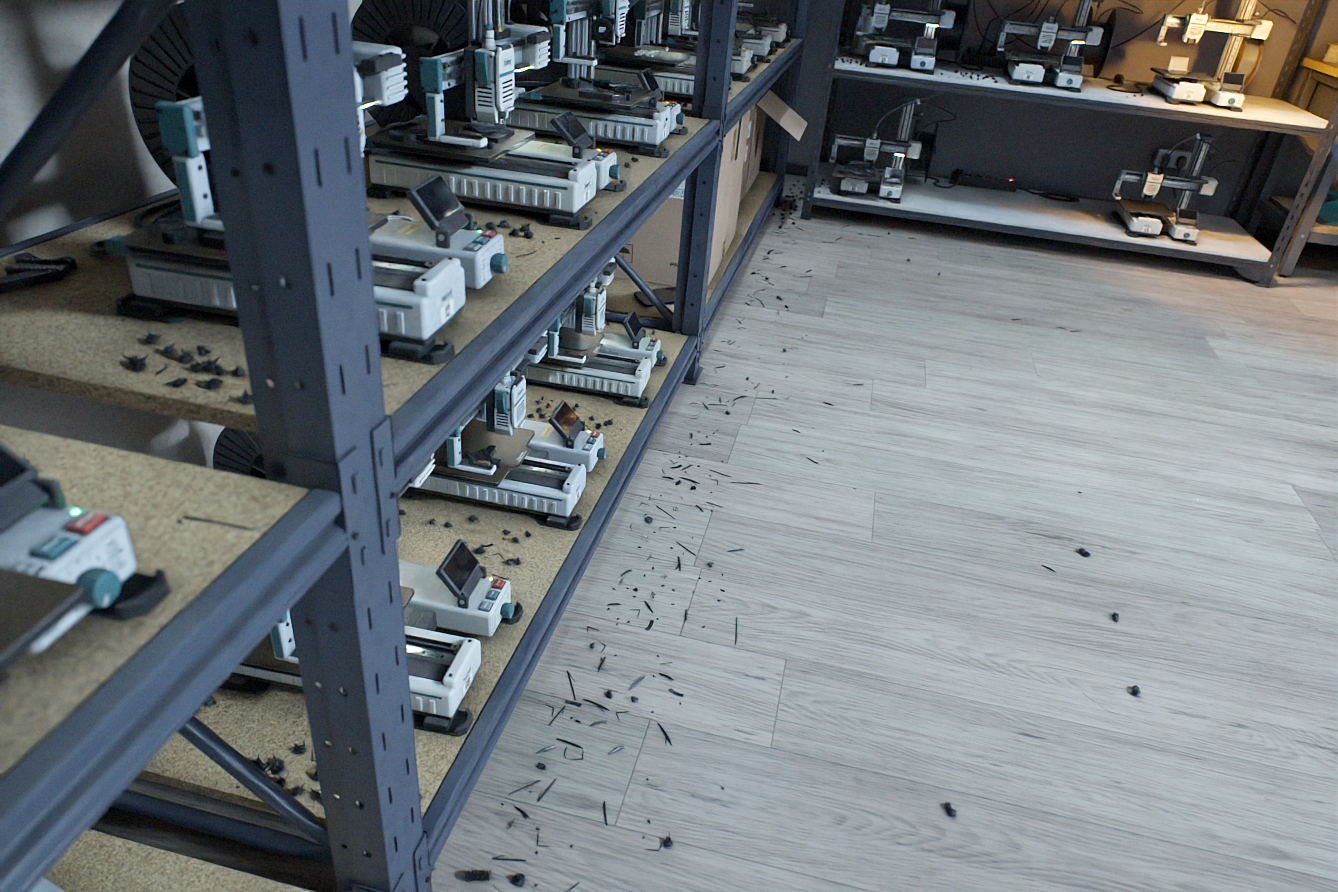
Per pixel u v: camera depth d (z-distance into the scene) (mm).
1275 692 1534
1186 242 3489
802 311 2847
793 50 3273
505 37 1376
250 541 622
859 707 1424
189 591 575
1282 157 3813
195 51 546
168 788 1195
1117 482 2096
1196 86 3236
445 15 1420
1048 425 2316
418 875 998
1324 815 1319
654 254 2553
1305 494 2123
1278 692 1535
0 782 445
